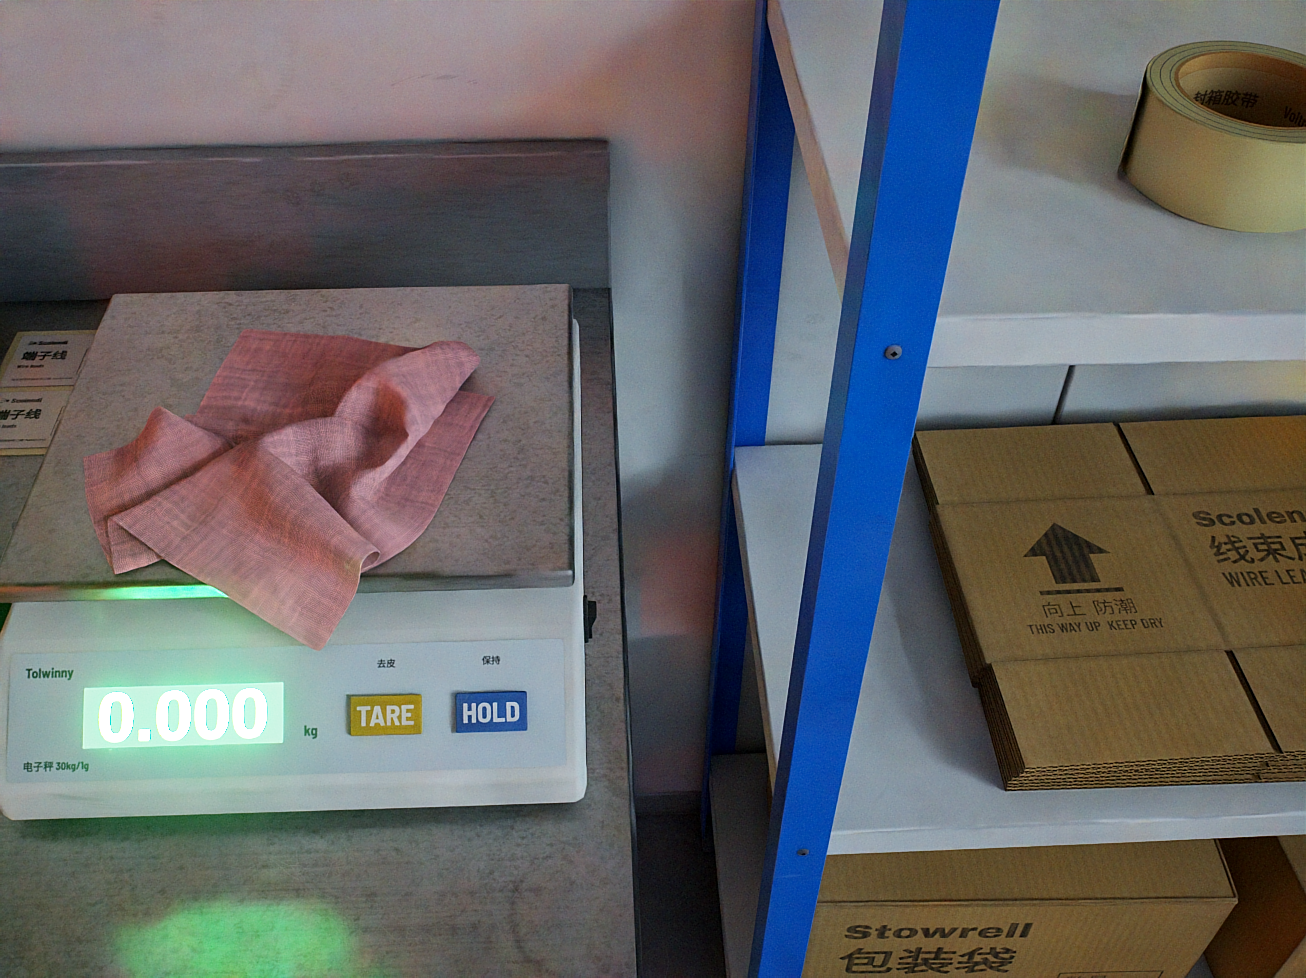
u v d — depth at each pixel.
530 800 0.661
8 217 0.935
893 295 0.552
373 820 0.668
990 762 0.910
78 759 0.641
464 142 0.940
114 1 0.854
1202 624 0.951
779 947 0.974
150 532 0.656
